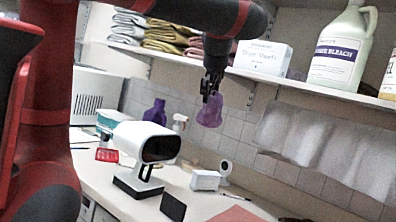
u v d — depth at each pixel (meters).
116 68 1.914
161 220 0.864
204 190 1.171
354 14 0.851
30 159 0.507
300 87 0.841
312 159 0.846
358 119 1.061
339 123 0.822
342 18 0.859
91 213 1.051
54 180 0.461
